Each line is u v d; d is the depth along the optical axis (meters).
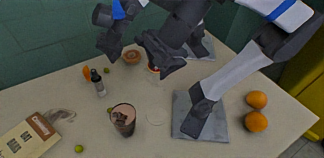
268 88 0.776
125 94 0.730
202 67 0.845
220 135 0.618
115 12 0.578
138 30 1.415
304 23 0.360
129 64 0.841
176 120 0.650
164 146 0.598
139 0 0.581
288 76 1.508
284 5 0.330
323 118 1.234
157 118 0.665
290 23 0.362
